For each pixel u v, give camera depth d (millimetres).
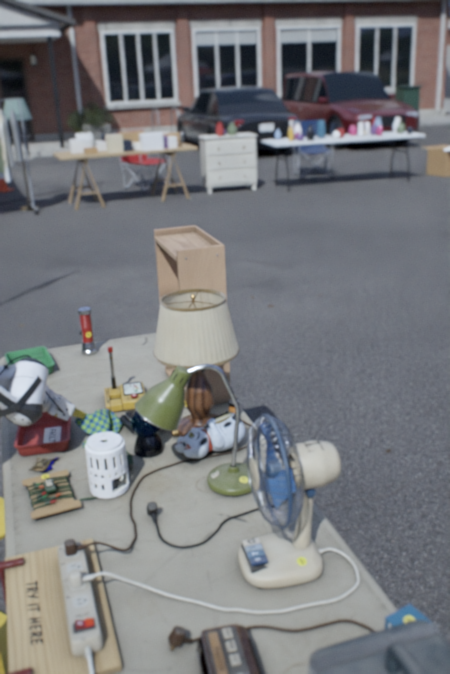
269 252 7209
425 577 2559
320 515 1721
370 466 3282
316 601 1444
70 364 2695
